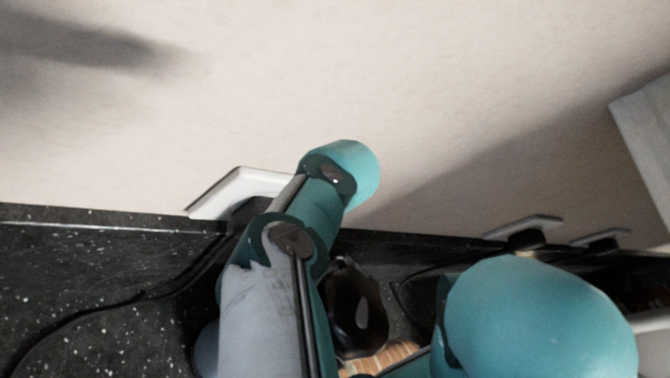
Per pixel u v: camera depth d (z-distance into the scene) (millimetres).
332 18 197
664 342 1072
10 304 441
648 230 893
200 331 531
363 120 284
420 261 673
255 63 215
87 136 245
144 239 367
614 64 277
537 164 419
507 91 284
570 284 58
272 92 239
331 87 245
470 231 621
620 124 320
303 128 280
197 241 396
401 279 797
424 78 253
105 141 253
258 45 204
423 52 231
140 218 350
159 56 199
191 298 560
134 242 369
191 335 542
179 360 521
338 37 209
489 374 58
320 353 73
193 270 484
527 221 601
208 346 494
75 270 409
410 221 519
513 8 213
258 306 77
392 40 218
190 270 482
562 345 54
